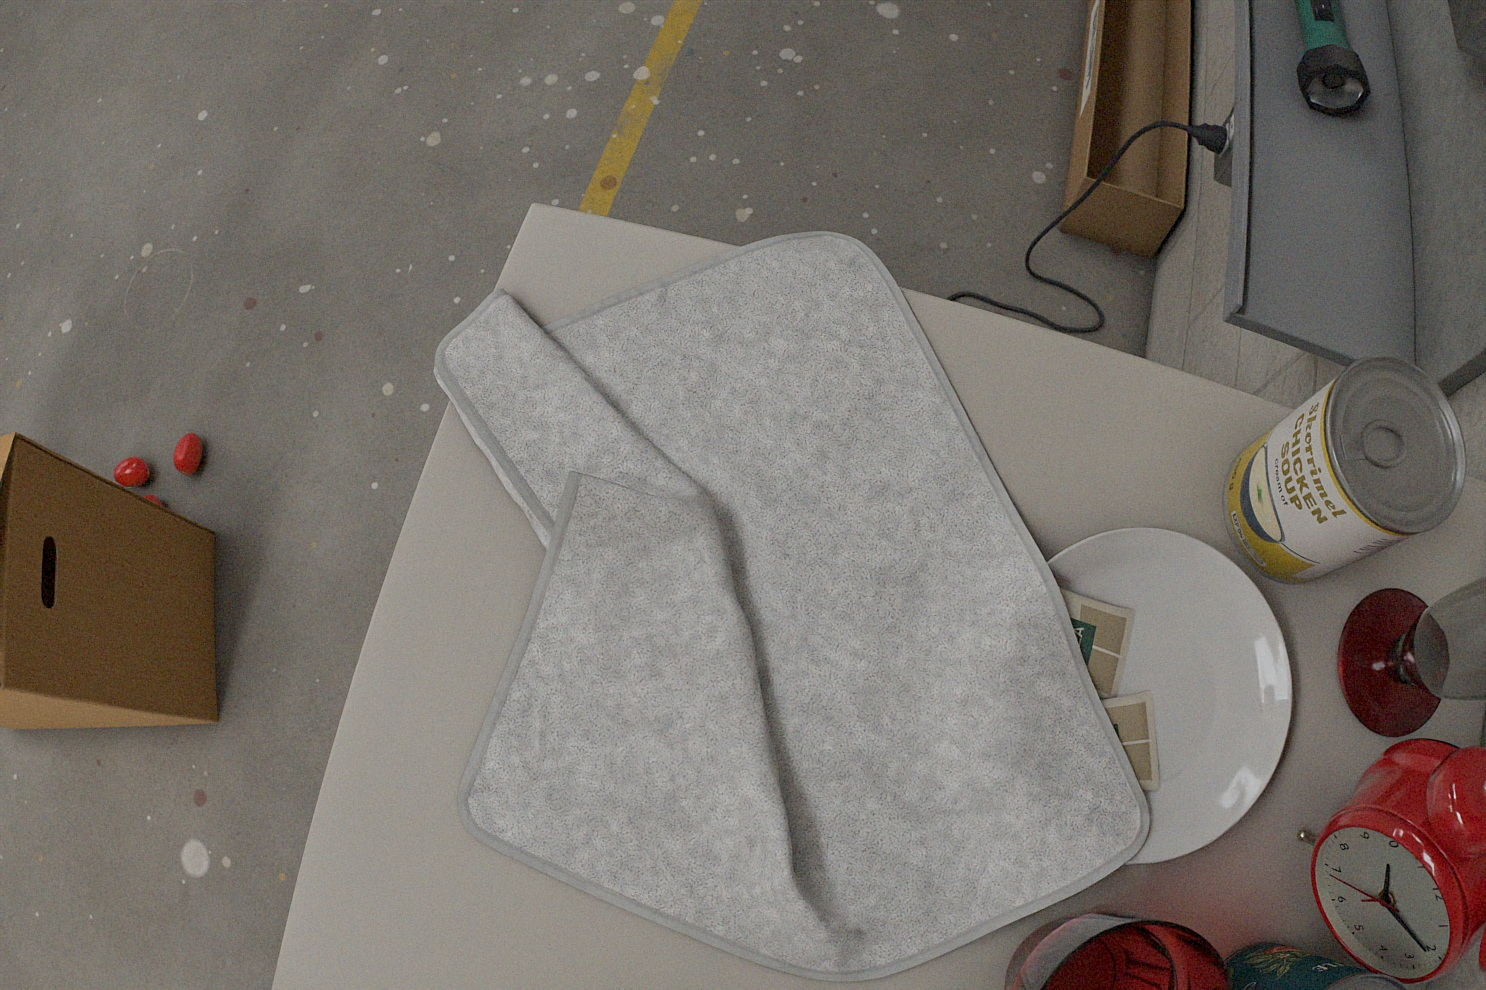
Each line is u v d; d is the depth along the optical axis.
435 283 1.490
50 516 0.969
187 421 1.448
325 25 1.664
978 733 0.399
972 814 0.402
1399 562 0.429
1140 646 0.419
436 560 0.446
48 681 0.921
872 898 0.399
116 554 1.109
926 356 0.462
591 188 1.524
